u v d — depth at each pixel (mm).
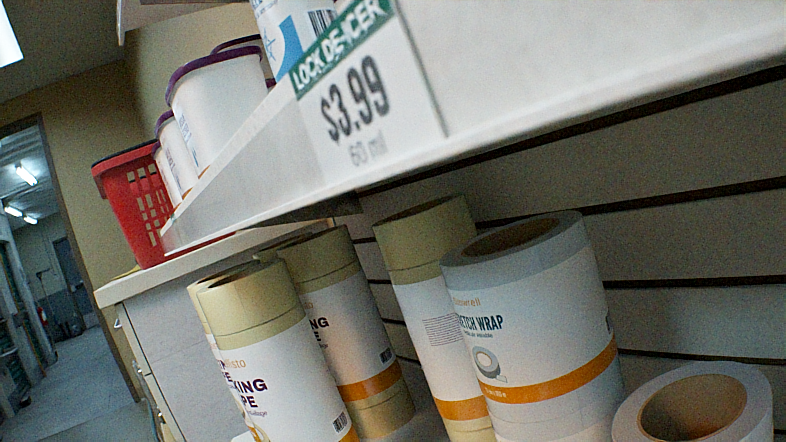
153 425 1838
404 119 115
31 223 10139
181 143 594
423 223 517
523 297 350
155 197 1004
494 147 564
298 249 685
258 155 218
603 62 70
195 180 600
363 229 908
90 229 3371
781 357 330
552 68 79
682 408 330
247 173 241
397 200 778
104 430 2923
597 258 489
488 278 357
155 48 2214
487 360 379
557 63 77
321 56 137
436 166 667
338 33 126
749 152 318
